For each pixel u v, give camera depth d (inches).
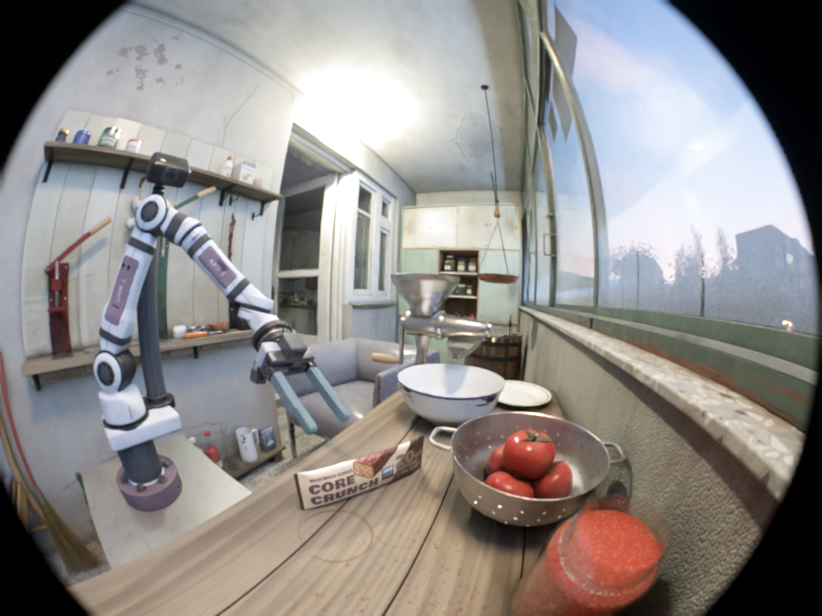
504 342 67.24
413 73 47.67
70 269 15.84
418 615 4.81
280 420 78.31
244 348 53.30
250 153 45.62
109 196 19.67
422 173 116.35
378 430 18.92
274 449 55.71
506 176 107.81
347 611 4.85
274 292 103.82
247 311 15.95
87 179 14.50
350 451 15.79
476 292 136.91
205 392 43.49
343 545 8.11
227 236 45.02
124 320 11.41
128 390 12.25
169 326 35.22
